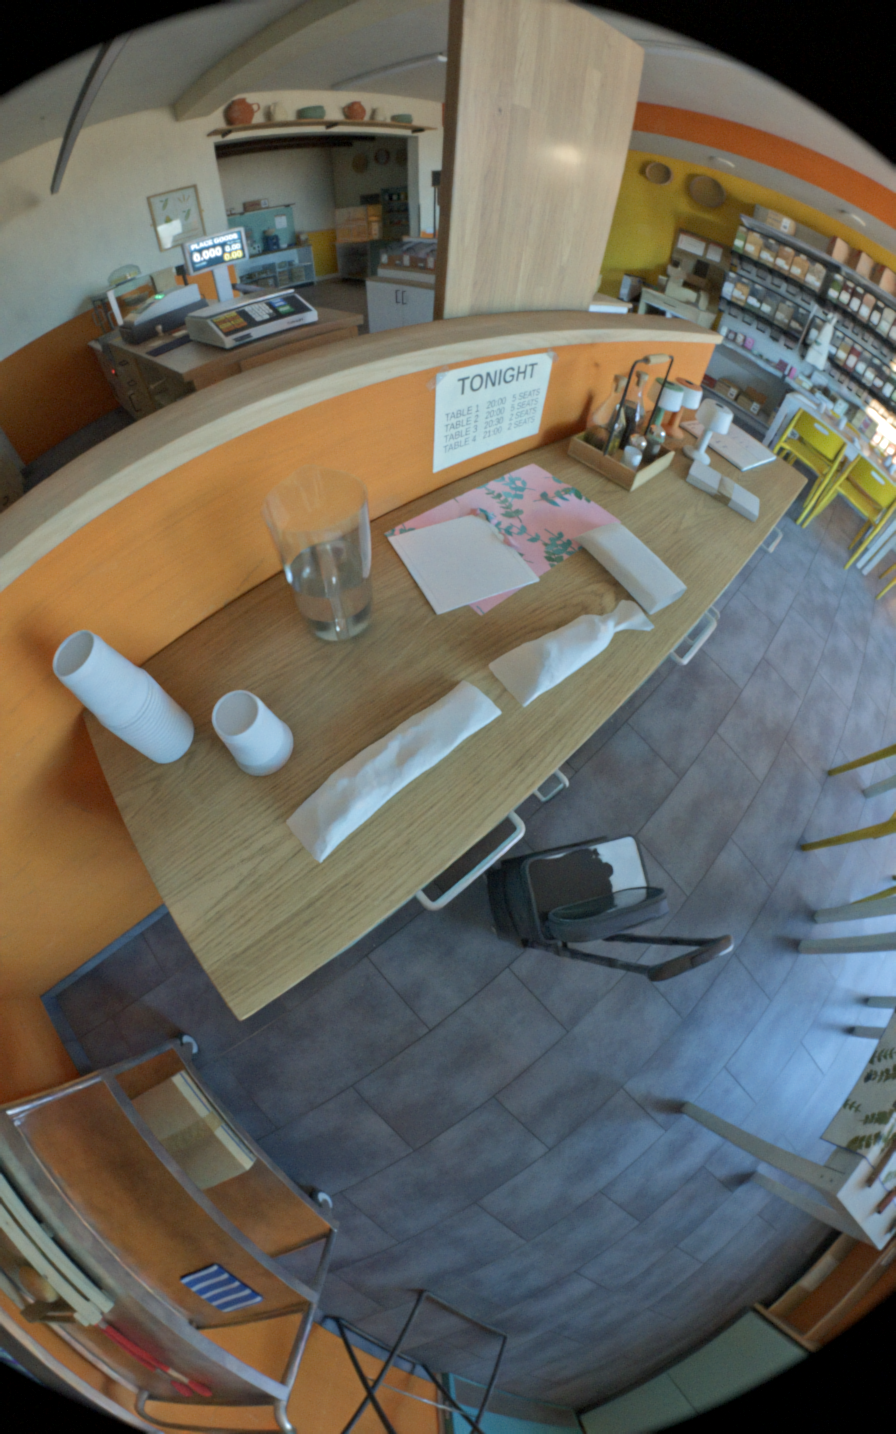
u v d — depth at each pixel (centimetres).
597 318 54.6
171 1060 88.1
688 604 54.0
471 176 25.4
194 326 104.2
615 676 49.0
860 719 141.7
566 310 56.5
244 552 50.6
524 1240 70.0
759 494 69.2
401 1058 102.4
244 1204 68.5
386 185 321.7
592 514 61.6
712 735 141.1
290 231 417.5
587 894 83.6
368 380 39.9
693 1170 74.1
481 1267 65.2
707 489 66.3
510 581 54.8
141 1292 17.8
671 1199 69.7
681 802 131.2
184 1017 106.0
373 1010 108.7
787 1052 88.0
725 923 112.6
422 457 56.9
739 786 132.3
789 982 99.8
